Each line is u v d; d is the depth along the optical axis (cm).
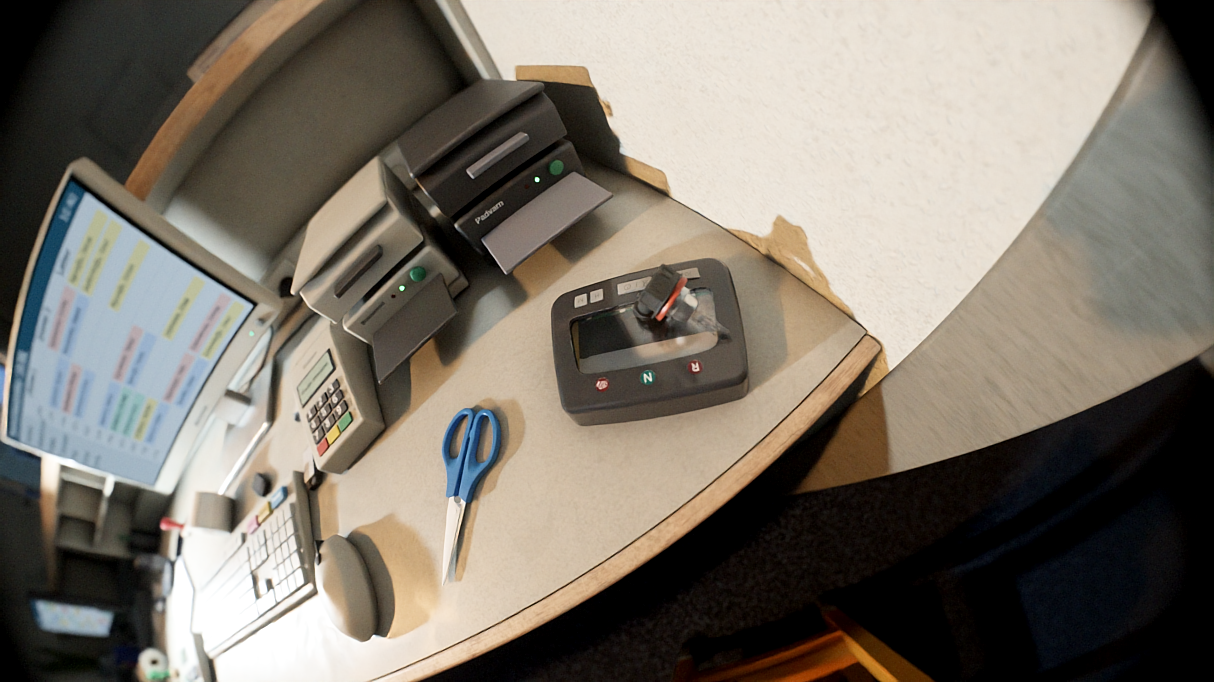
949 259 10.3
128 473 26.2
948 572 48.4
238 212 39.9
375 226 23.9
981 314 9.2
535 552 19.3
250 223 42.6
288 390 40.7
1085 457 38.1
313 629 21.0
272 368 45.0
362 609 19.0
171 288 23.6
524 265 31.9
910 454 18.8
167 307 24.2
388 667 17.7
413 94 46.4
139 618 31.8
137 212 16.8
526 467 22.3
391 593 20.7
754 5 9.6
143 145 70.6
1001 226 7.2
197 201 33.4
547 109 24.5
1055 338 6.2
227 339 32.5
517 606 17.9
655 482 19.0
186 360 29.0
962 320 10.3
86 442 18.9
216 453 45.8
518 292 30.4
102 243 14.6
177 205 31.1
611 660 67.9
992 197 7.0
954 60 5.2
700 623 66.4
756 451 17.8
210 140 28.6
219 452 45.1
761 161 17.2
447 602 19.2
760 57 11.7
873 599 54.0
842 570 60.3
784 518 71.5
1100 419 38.1
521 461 22.6
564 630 75.2
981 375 10.5
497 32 29.5
